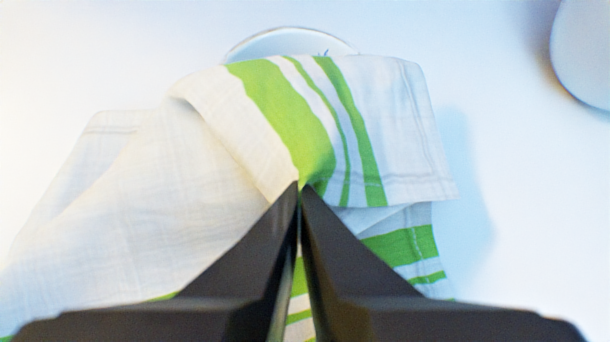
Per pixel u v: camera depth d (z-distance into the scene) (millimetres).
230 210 160
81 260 159
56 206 170
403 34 214
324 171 124
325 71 157
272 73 147
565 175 192
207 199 159
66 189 171
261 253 86
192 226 161
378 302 61
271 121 136
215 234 163
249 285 75
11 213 177
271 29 181
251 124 138
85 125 191
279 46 184
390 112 164
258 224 98
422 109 173
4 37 204
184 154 160
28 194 180
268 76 146
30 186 181
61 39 205
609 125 201
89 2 213
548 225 184
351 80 161
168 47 206
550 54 197
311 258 99
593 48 164
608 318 172
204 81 148
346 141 137
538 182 190
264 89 142
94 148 176
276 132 134
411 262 174
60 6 212
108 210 159
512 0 224
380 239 172
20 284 153
